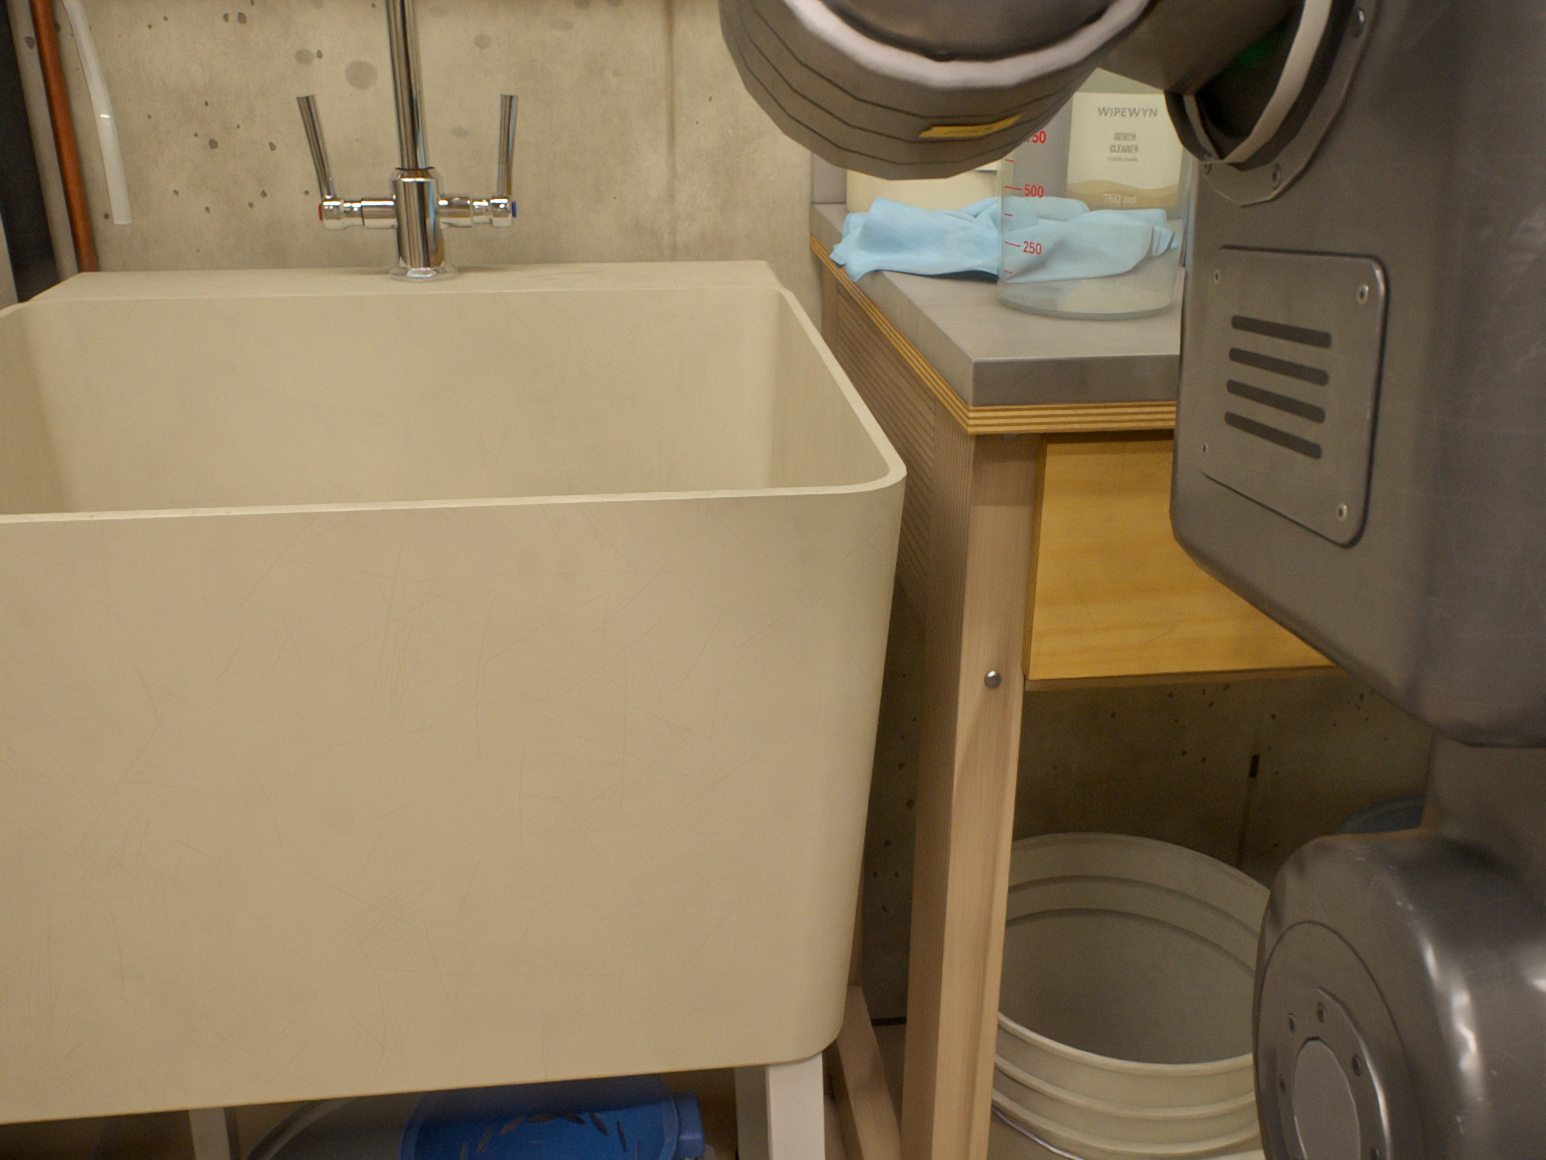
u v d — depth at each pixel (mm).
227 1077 725
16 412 971
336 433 1067
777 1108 795
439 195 1068
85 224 1141
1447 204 253
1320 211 303
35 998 691
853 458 747
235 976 698
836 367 830
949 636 800
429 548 612
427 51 1145
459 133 1172
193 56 1127
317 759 651
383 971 707
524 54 1154
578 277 1096
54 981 688
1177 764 1489
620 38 1158
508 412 1077
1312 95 306
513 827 679
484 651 636
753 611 643
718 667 653
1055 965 1303
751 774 681
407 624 626
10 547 590
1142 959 1288
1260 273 332
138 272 1113
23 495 969
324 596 616
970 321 762
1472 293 248
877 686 686
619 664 647
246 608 614
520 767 665
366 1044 726
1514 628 255
